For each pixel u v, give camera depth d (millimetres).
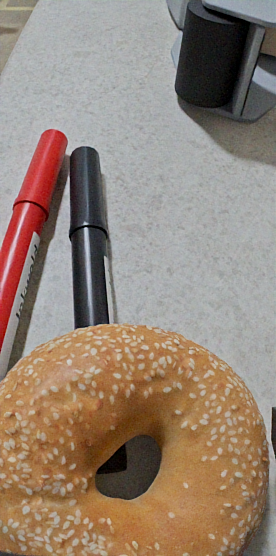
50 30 289
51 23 296
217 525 92
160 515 94
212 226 189
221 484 98
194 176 207
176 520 93
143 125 228
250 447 104
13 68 255
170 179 204
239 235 187
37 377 101
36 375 101
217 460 102
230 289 170
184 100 235
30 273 159
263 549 109
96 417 99
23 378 102
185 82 227
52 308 158
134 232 183
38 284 164
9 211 185
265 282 173
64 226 182
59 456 92
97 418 99
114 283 167
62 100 237
